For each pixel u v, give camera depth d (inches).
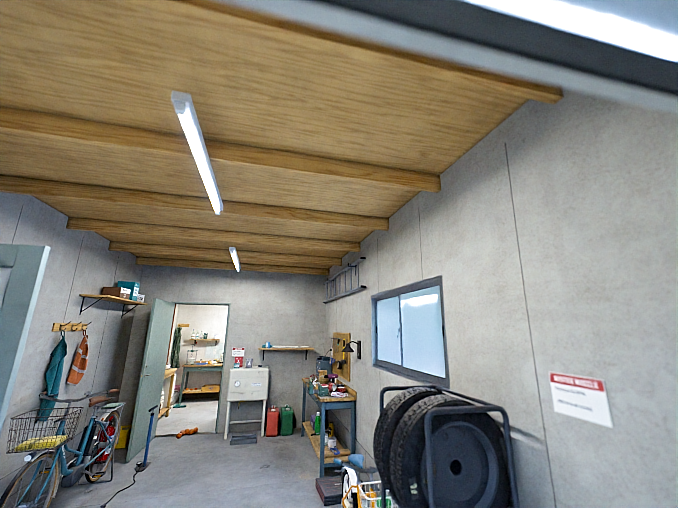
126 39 47.44
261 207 107.99
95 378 154.83
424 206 93.52
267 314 215.20
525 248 56.37
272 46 47.94
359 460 95.37
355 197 101.52
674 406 35.46
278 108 61.19
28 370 109.58
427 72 46.56
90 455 120.52
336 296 180.57
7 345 56.59
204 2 38.24
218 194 87.04
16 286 58.98
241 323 209.60
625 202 41.48
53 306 119.52
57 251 119.29
